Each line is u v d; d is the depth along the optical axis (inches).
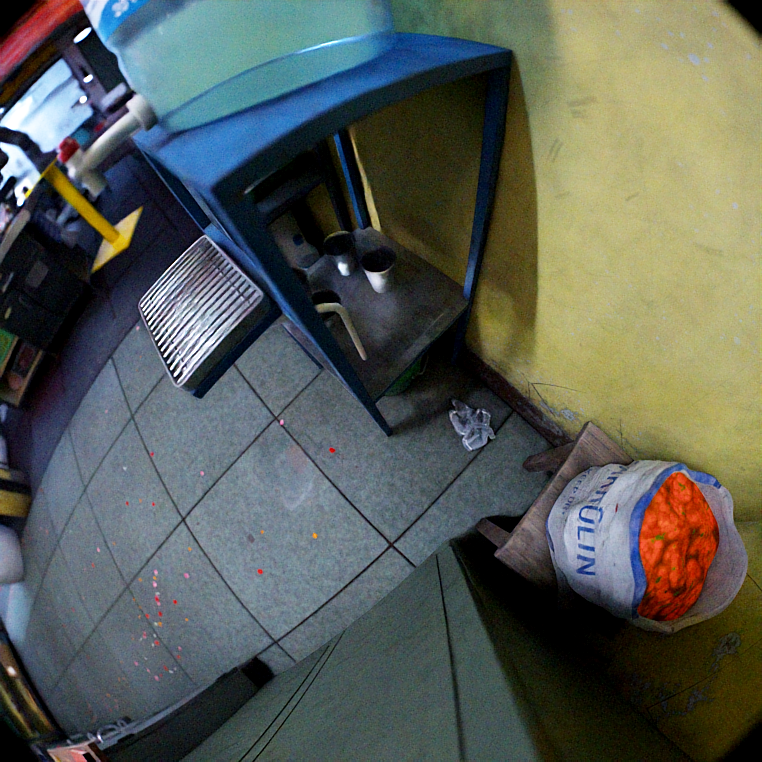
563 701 5.32
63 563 36.37
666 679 7.71
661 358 13.31
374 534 34.25
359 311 25.94
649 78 4.19
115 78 77.99
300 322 11.26
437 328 24.53
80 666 26.78
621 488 12.05
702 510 9.58
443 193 18.35
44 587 34.31
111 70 70.78
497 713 4.30
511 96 9.29
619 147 7.62
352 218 30.74
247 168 5.56
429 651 10.13
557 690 6.13
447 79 6.94
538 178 12.19
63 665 25.84
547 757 2.20
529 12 4.96
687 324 10.40
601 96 6.38
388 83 6.02
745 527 10.60
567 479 18.51
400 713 6.71
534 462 30.11
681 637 9.72
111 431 44.13
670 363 12.86
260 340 44.74
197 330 12.99
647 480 10.32
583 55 5.35
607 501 12.27
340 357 15.13
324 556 34.01
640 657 11.77
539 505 18.30
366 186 23.98
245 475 38.48
